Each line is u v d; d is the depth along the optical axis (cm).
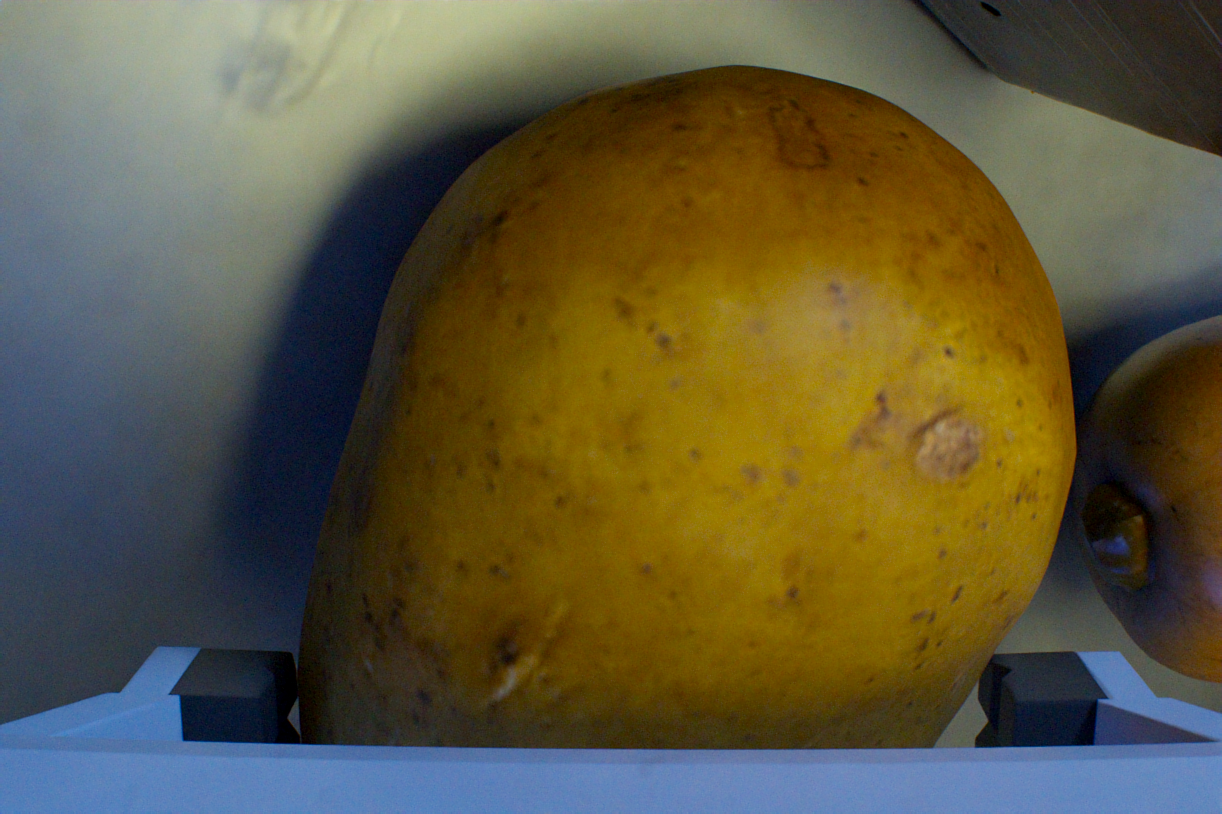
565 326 14.4
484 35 19.3
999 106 21.6
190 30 18.2
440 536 15.1
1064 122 21.9
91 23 17.9
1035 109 21.7
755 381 13.9
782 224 14.3
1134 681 16.8
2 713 20.0
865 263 14.3
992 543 15.0
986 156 21.7
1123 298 23.1
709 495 14.0
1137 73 16.8
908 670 15.2
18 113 17.9
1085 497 22.2
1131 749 12.9
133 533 19.8
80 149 18.3
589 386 14.2
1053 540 16.5
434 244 16.0
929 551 14.5
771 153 14.8
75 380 19.0
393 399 15.7
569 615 14.6
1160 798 11.9
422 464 15.3
